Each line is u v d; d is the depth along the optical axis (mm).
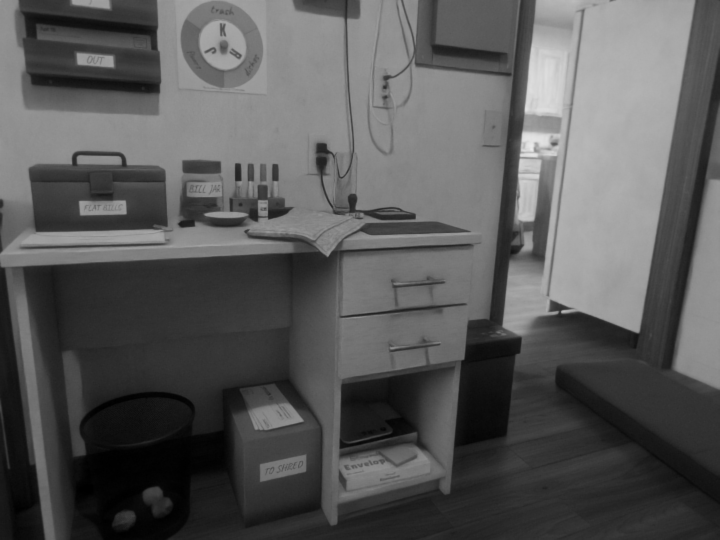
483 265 1884
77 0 1168
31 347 977
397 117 1620
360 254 1184
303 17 1441
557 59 6272
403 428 1582
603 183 2712
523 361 2448
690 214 2255
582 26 2786
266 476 1321
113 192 1123
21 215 1282
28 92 1231
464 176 1767
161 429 1545
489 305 1938
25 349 974
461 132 1723
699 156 2197
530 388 2173
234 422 1375
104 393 1457
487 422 1756
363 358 1250
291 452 1335
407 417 1665
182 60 1344
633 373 2128
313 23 1455
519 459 1672
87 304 1326
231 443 1444
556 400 2076
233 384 1604
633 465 1662
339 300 1208
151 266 1367
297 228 1106
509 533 1348
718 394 2180
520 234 4744
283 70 1452
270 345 1624
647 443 1737
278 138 1489
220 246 1045
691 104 2216
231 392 1520
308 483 1377
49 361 1154
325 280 1269
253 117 1448
